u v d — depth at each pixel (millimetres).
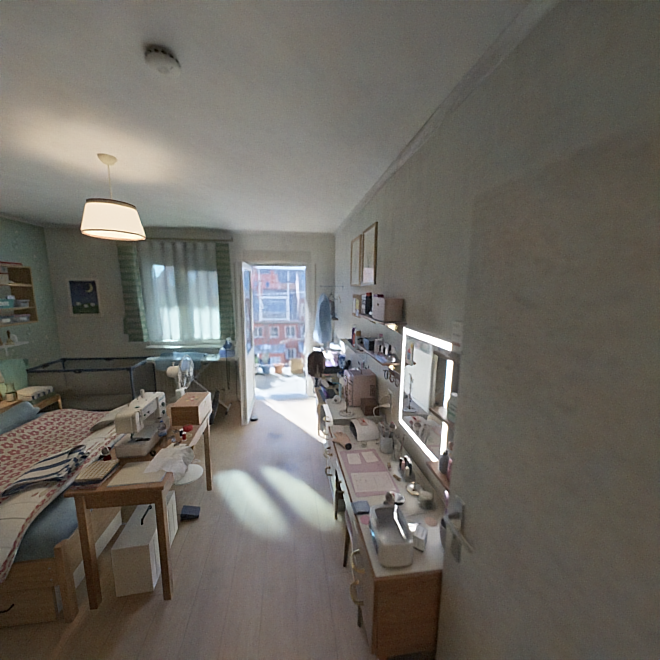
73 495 1430
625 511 487
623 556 491
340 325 4019
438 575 1025
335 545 1975
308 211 3095
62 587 1473
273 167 1973
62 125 1478
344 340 3151
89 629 1480
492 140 1031
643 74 596
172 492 2033
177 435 1993
